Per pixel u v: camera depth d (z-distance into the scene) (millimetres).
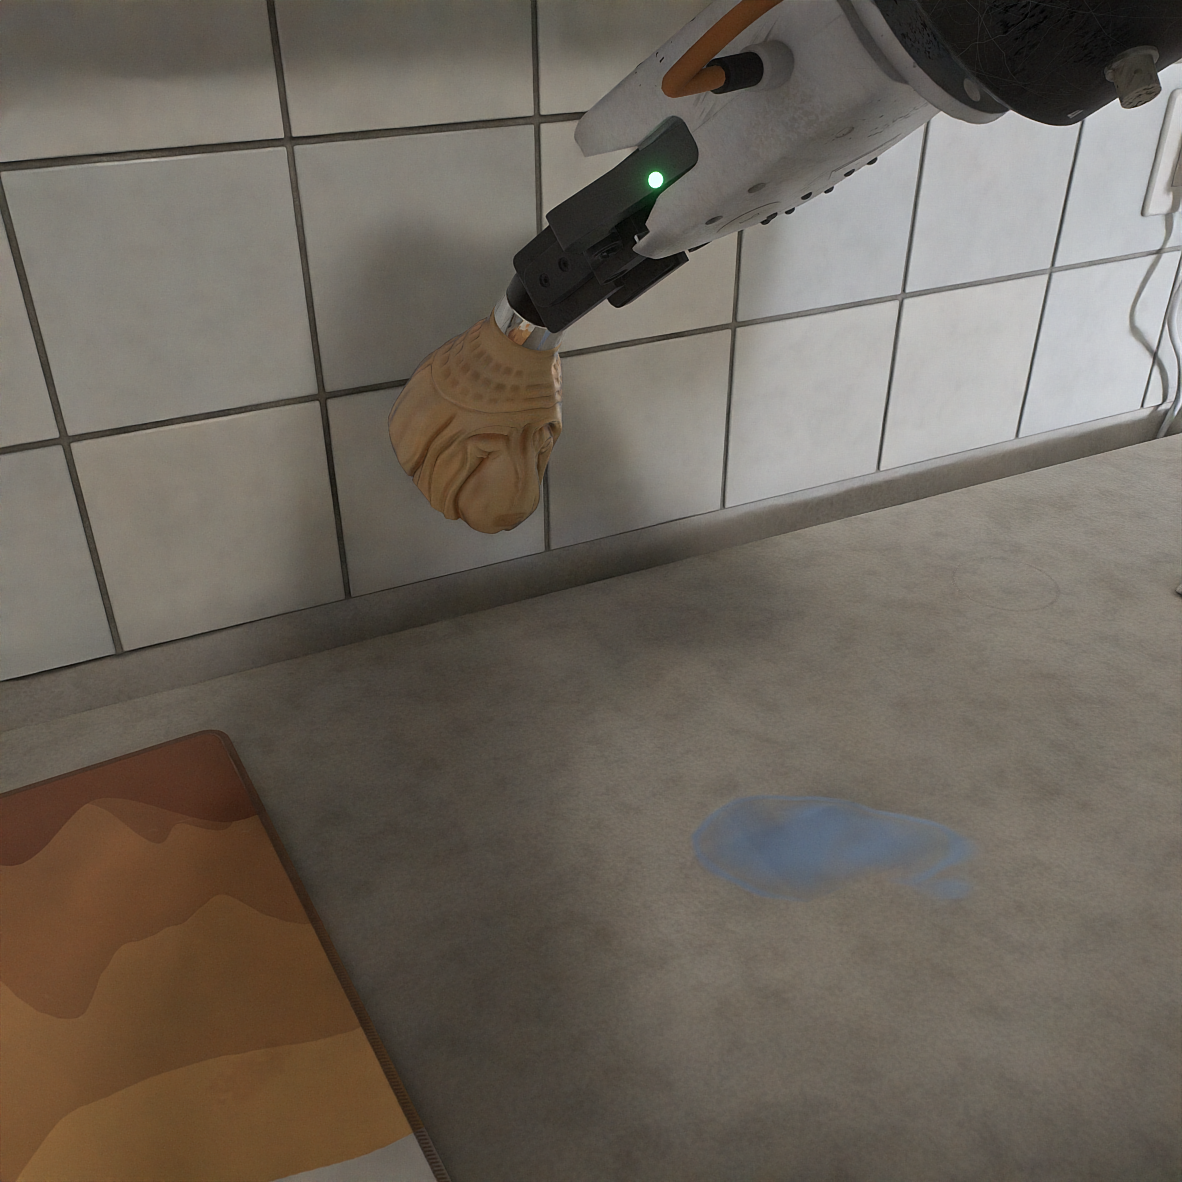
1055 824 539
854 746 586
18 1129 405
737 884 507
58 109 516
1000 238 789
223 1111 411
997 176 763
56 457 586
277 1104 413
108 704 669
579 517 746
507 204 626
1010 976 466
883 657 651
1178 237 864
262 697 621
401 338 636
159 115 534
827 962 471
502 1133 408
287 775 568
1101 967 469
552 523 739
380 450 663
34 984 457
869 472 840
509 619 684
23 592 612
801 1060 433
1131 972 467
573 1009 452
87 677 655
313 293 604
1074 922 489
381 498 677
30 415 572
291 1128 405
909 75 299
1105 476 842
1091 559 742
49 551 607
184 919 485
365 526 682
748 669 642
